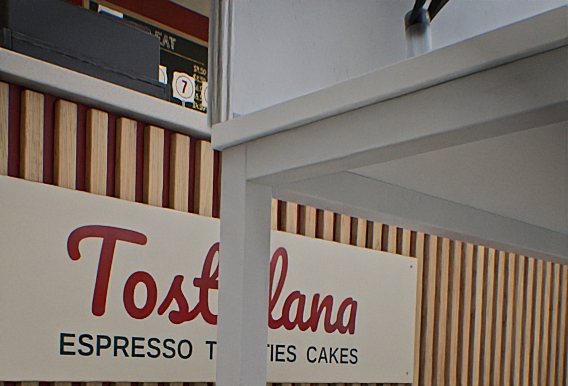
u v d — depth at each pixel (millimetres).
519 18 1463
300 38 1073
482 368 2193
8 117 1201
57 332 1239
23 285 1196
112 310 1309
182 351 1418
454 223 1236
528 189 1135
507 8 1440
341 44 1131
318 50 1101
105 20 1469
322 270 1675
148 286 1358
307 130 851
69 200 1244
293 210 1621
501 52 662
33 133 1209
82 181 1295
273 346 1581
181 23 4345
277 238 1575
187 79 1793
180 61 4322
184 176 1418
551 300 2472
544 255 1468
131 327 1337
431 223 1193
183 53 4334
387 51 1206
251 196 938
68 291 1250
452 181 1098
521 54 652
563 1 1580
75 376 1266
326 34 1112
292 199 1029
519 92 660
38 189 1206
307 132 851
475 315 2145
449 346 2069
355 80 786
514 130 707
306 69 1085
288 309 1606
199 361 1447
